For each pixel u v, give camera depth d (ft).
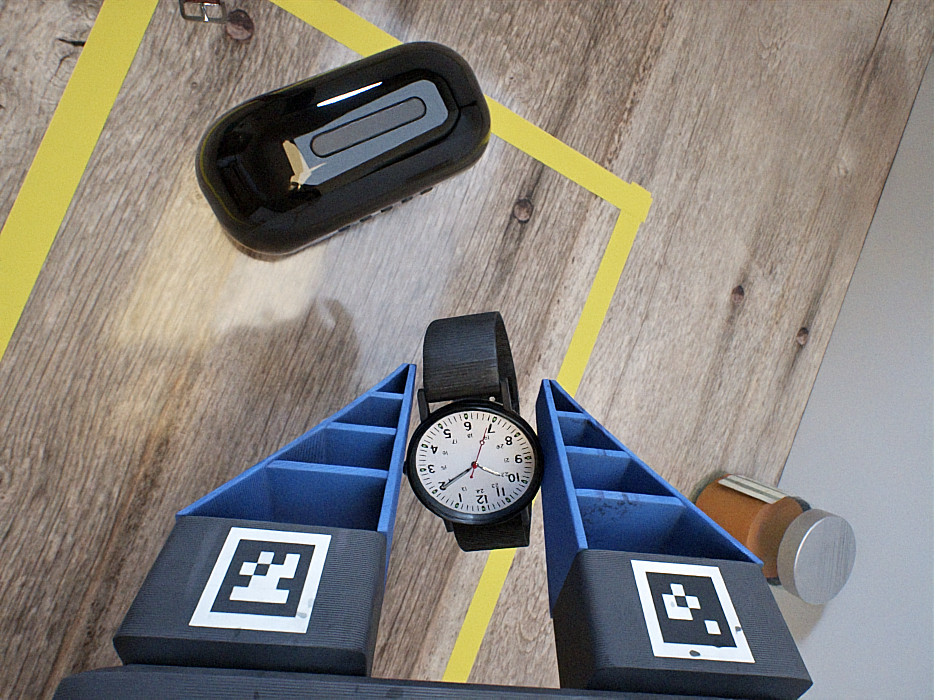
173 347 1.003
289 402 1.093
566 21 1.253
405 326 1.173
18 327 0.910
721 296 1.523
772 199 1.564
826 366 1.696
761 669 0.304
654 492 0.428
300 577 0.306
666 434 1.493
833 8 1.586
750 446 1.627
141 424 0.995
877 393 1.536
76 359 0.946
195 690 0.236
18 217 0.896
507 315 1.266
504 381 0.460
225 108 0.999
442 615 1.276
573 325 1.340
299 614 0.290
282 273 1.065
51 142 0.903
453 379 0.464
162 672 0.240
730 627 0.320
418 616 1.251
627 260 1.385
